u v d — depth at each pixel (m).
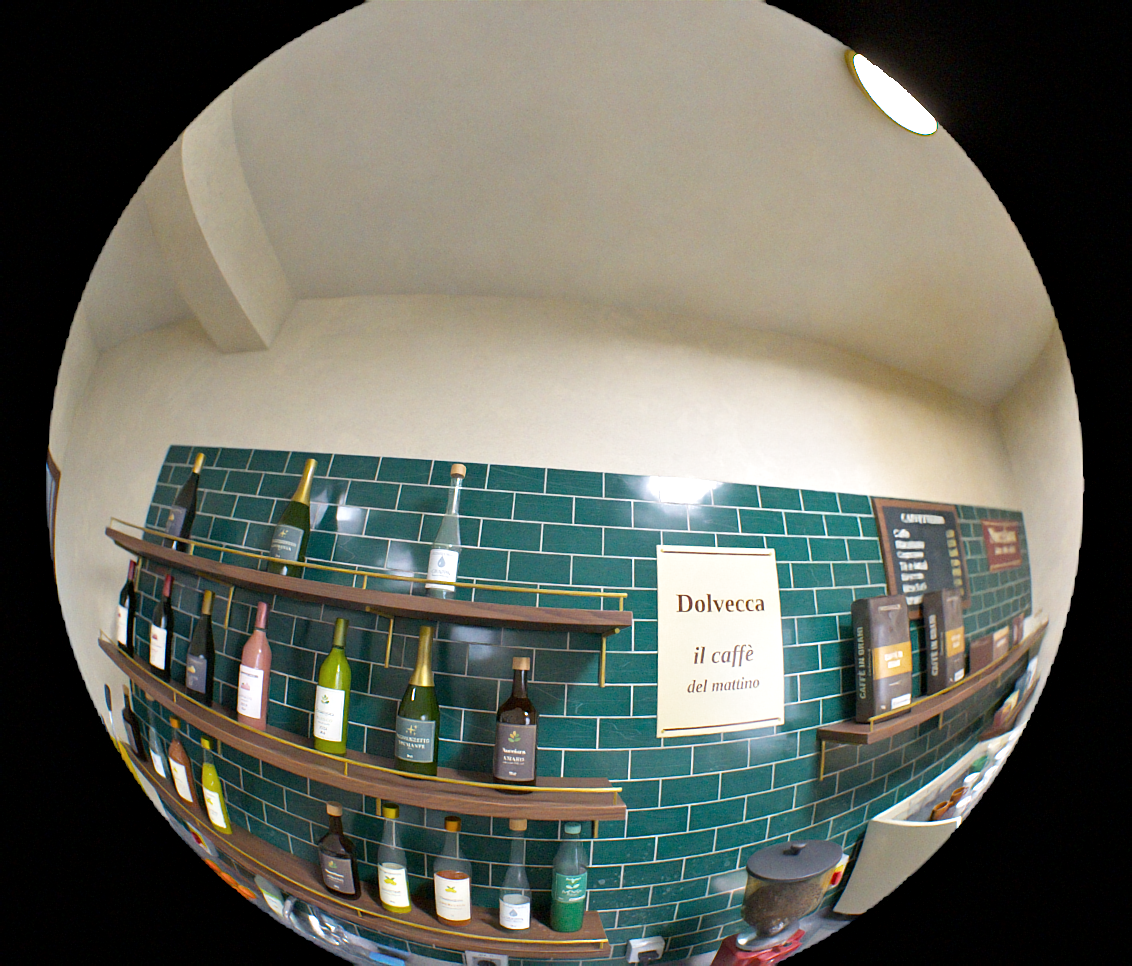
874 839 0.564
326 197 0.907
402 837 0.653
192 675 0.617
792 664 0.883
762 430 1.177
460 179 0.916
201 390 1.091
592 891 0.629
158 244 0.619
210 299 0.909
